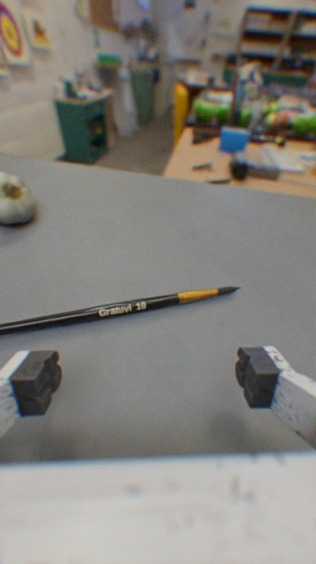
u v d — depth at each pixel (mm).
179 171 681
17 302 144
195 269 180
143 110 3998
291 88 2991
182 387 114
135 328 137
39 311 140
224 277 176
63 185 270
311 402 69
